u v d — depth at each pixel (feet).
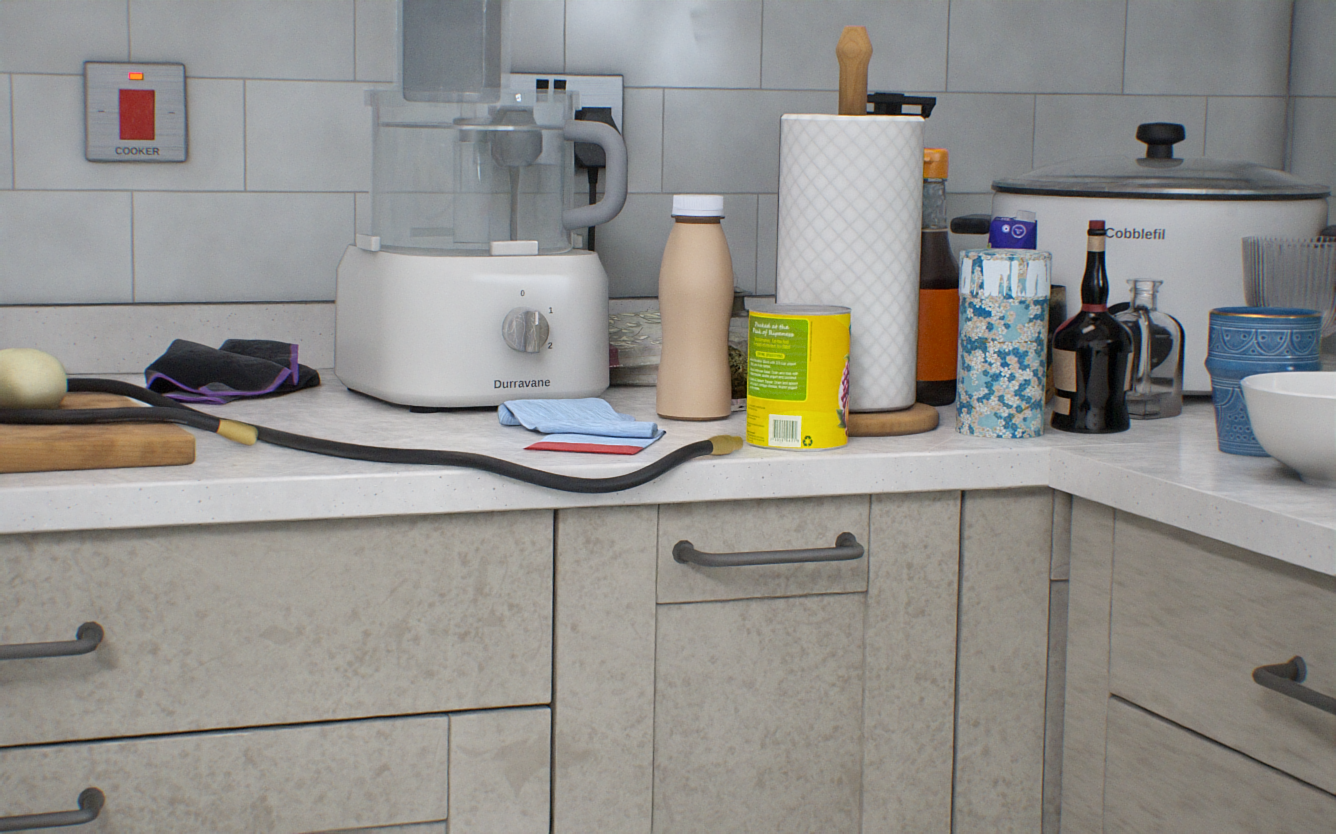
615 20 7.535
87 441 5.335
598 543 5.643
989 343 6.070
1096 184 6.803
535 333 6.300
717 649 5.810
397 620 5.496
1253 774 5.307
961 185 8.027
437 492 5.422
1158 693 5.652
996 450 5.913
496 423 6.201
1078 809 6.012
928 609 5.971
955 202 8.027
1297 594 5.135
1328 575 5.033
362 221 7.335
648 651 5.723
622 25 7.545
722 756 5.851
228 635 5.364
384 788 5.536
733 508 5.753
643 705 5.736
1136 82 8.206
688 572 5.733
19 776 5.244
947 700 6.023
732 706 5.843
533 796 5.667
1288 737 5.182
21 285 7.012
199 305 7.161
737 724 5.854
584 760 5.701
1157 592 5.642
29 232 7.001
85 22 6.982
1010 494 6.011
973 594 6.010
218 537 5.328
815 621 5.893
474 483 5.449
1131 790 5.778
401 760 5.542
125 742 5.319
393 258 6.386
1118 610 5.805
